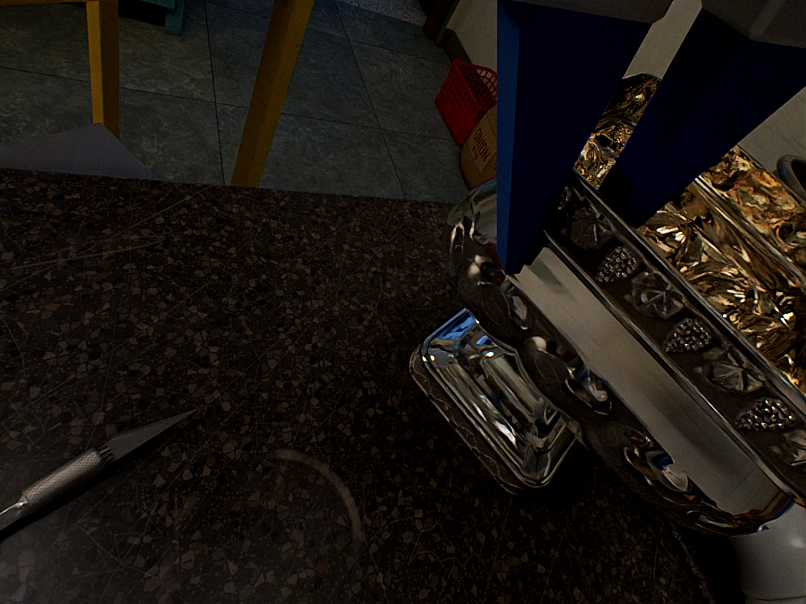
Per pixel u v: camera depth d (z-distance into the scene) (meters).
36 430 0.150
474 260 0.144
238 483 0.166
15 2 0.318
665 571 0.222
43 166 0.729
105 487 0.149
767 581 0.209
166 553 0.146
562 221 0.122
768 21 0.080
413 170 1.674
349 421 0.197
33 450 0.147
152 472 0.157
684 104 0.096
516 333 0.145
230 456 0.169
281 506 0.167
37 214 0.189
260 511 0.164
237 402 0.181
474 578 0.182
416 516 0.186
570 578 0.200
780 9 0.078
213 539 0.153
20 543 0.134
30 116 1.127
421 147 1.780
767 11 0.079
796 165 0.256
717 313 0.105
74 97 1.214
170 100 1.356
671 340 0.114
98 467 0.145
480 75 2.009
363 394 0.207
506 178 0.104
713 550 0.242
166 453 0.161
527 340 0.145
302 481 0.175
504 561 0.191
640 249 0.110
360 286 0.241
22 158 0.722
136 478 0.154
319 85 1.723
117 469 0.153
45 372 0.160
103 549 0.141
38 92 1.176
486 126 1.659
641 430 0.128
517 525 0.203
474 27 2.189
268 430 0.180
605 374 0.129
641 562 0.219
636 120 0.214
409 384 0.220
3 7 1.285
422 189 1.634
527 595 0.187
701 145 0.102
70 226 0.192
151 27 1.502
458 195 1.706
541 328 0.139
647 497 0.135
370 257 0.255
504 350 0.163
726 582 0.234
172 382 0.175
